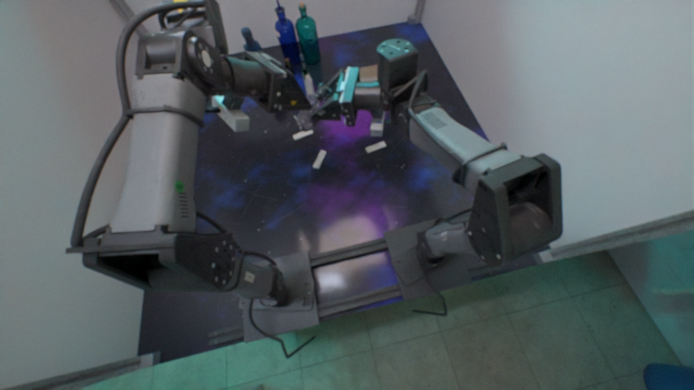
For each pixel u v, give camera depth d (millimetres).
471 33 826
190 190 277
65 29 637
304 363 1360
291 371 1347
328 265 704
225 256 313
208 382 1339
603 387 1277
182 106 271
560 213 287
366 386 1310
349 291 674
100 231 242
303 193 800
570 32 527
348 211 770
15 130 483
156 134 256
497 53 736
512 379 1302
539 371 1313
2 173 449
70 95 610
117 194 678
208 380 1342
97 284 571
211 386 1331
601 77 490
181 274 251
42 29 579
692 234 1158
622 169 490
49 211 509
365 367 1344
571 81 547
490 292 1477
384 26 1133
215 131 915
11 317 418
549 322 1404
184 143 271
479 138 334
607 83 482
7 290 421
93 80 685
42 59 563
